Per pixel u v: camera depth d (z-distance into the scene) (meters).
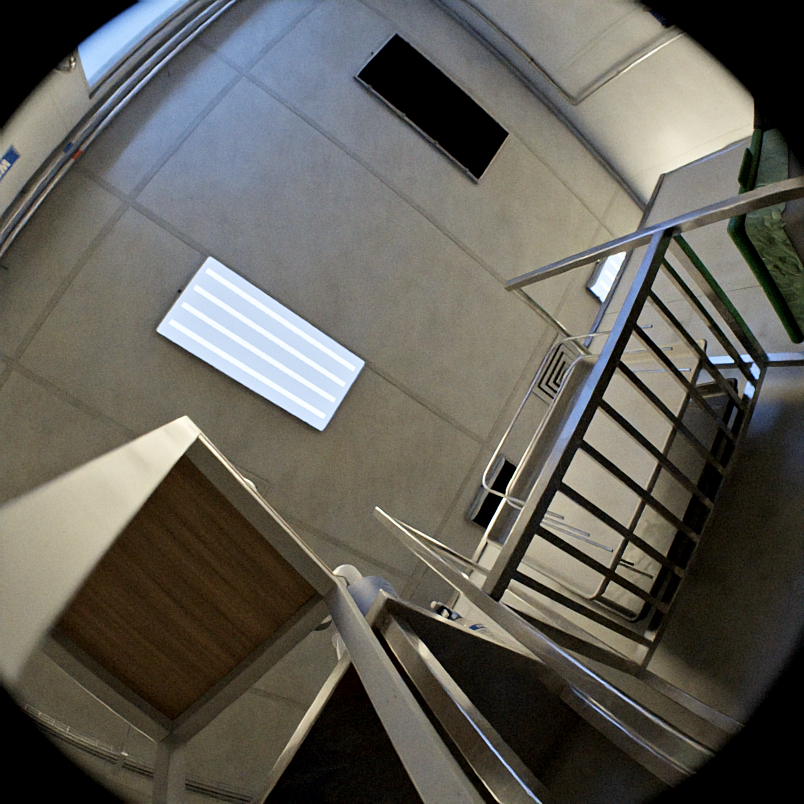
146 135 2.358
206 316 2.466
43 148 1.904
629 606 0.842
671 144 3.124
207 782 2.361
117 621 0.565
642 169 3.502
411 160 2.991
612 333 0.696
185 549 0.599
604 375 0.669
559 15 2.653
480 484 3.293
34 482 2.222
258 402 2.675
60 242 2.224
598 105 3.189
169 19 2.088
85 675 0.521
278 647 0.620
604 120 3.284
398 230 2.974
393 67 2.823
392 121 2.927
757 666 0.629
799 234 0.619
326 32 2.721
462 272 3.171
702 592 0.803
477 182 3.168
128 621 0.571
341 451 2.882
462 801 0.273
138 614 0.576
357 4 2.790
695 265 0.754
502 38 3.075
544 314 1.227
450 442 3.184
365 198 2.878
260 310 2.577
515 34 2.986
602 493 0.884
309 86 2.702
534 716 0.812
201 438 0.581
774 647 0.622
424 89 2.916
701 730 0.641
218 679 0.619
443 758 0.315
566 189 3.518
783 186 0.514
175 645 0.595
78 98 1.884
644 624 0.869
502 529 1.097
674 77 2.602
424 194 3.037
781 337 0.933
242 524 0.627
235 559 0.625
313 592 0.670
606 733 0.704
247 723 2.699
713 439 0.838
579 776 0.771
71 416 2.291
